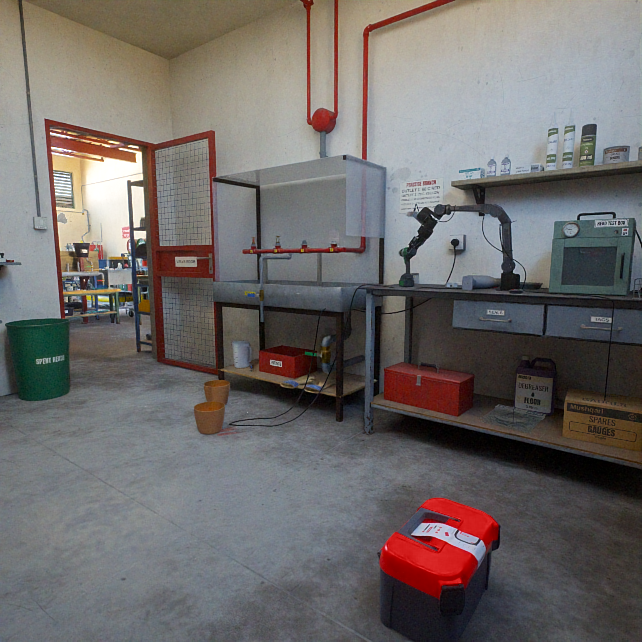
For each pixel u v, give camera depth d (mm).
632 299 1729
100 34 3672
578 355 2387
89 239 12580
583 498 1887
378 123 2948
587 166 2103
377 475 2090
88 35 3598
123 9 3339
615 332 1785
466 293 2108
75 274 6759
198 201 4156
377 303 2982
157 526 1691
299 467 2173
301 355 3174
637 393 2245
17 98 3244
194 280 4325
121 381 3711
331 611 1282
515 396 2399
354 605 1304
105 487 1982
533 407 2342
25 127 3300
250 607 1297
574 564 1479
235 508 1813
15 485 2000
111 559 1505
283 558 1509
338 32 3054
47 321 3464
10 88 3205
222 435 2568
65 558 1510
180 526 1691
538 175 2233
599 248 1995
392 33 2819
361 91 2998
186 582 1397
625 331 1765
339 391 2747
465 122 2608
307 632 1210
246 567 1469
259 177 3652
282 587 1376
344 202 3179
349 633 1206
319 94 3205
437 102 2695
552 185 2372
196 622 1243
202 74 3929
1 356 3301
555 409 2416
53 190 3486
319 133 3243
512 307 2014
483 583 1332
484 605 1304
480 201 2601
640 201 2151
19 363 3139
